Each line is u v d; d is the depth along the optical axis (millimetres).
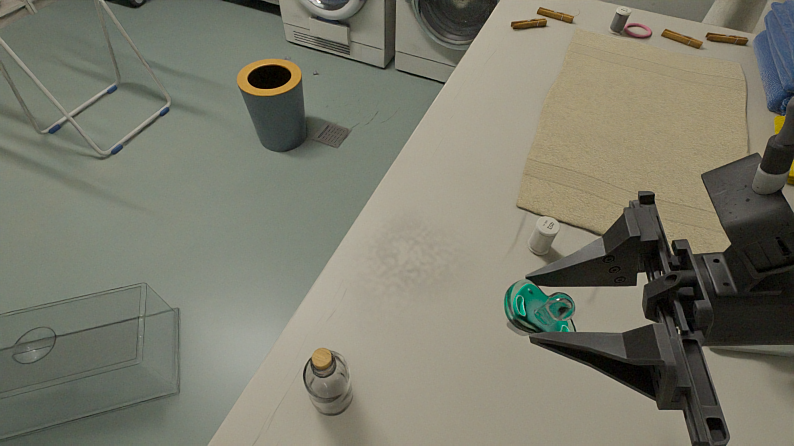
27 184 1743
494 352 453
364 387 427
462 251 530
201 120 2013
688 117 694
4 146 1872
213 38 2445
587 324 475
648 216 297
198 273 1514
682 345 257
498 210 571
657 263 294
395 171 610
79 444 1178
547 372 441
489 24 868
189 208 1691
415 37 2098
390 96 2163
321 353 344
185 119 2014
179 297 1455
